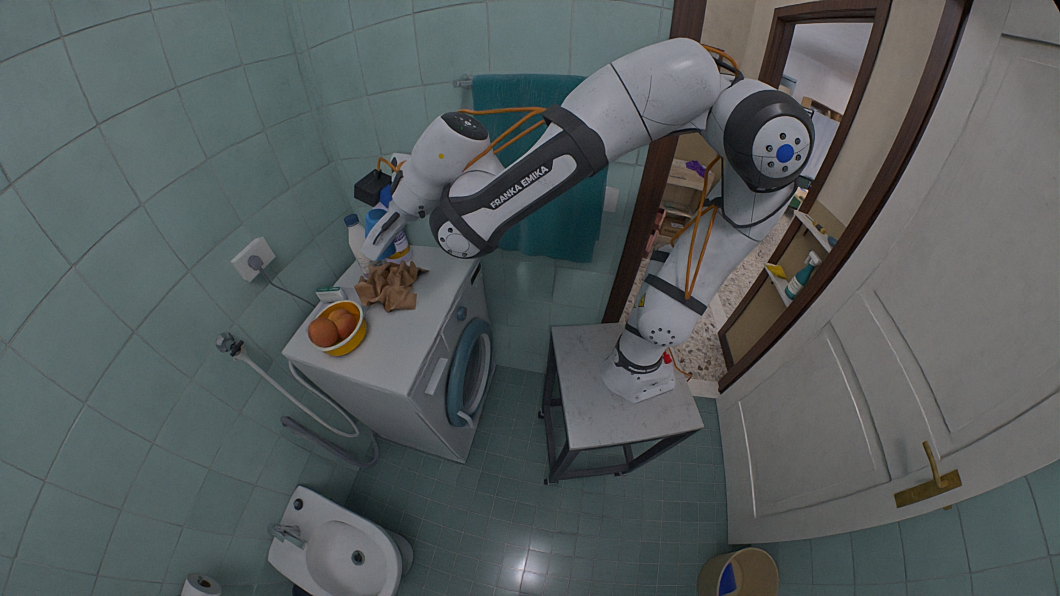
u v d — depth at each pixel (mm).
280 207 668
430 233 1017
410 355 712
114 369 241
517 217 330
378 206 812
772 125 173
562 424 1416
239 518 534
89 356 183
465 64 558
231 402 569
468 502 1152
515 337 1407
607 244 893
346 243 1002
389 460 1270
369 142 764
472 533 1056
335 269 969
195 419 448
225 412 547
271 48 427
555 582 909
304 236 790
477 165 371
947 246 241
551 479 1037
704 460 1227
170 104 252
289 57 495
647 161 651
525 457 1303
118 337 253
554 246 839
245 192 537
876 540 327
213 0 203
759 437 987
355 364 690
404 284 880
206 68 291
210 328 501
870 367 495
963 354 193
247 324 622
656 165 652
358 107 673
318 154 752
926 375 296
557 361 792
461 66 563
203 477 444
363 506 1100
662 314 417
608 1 390
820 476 587
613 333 856
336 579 666
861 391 519
